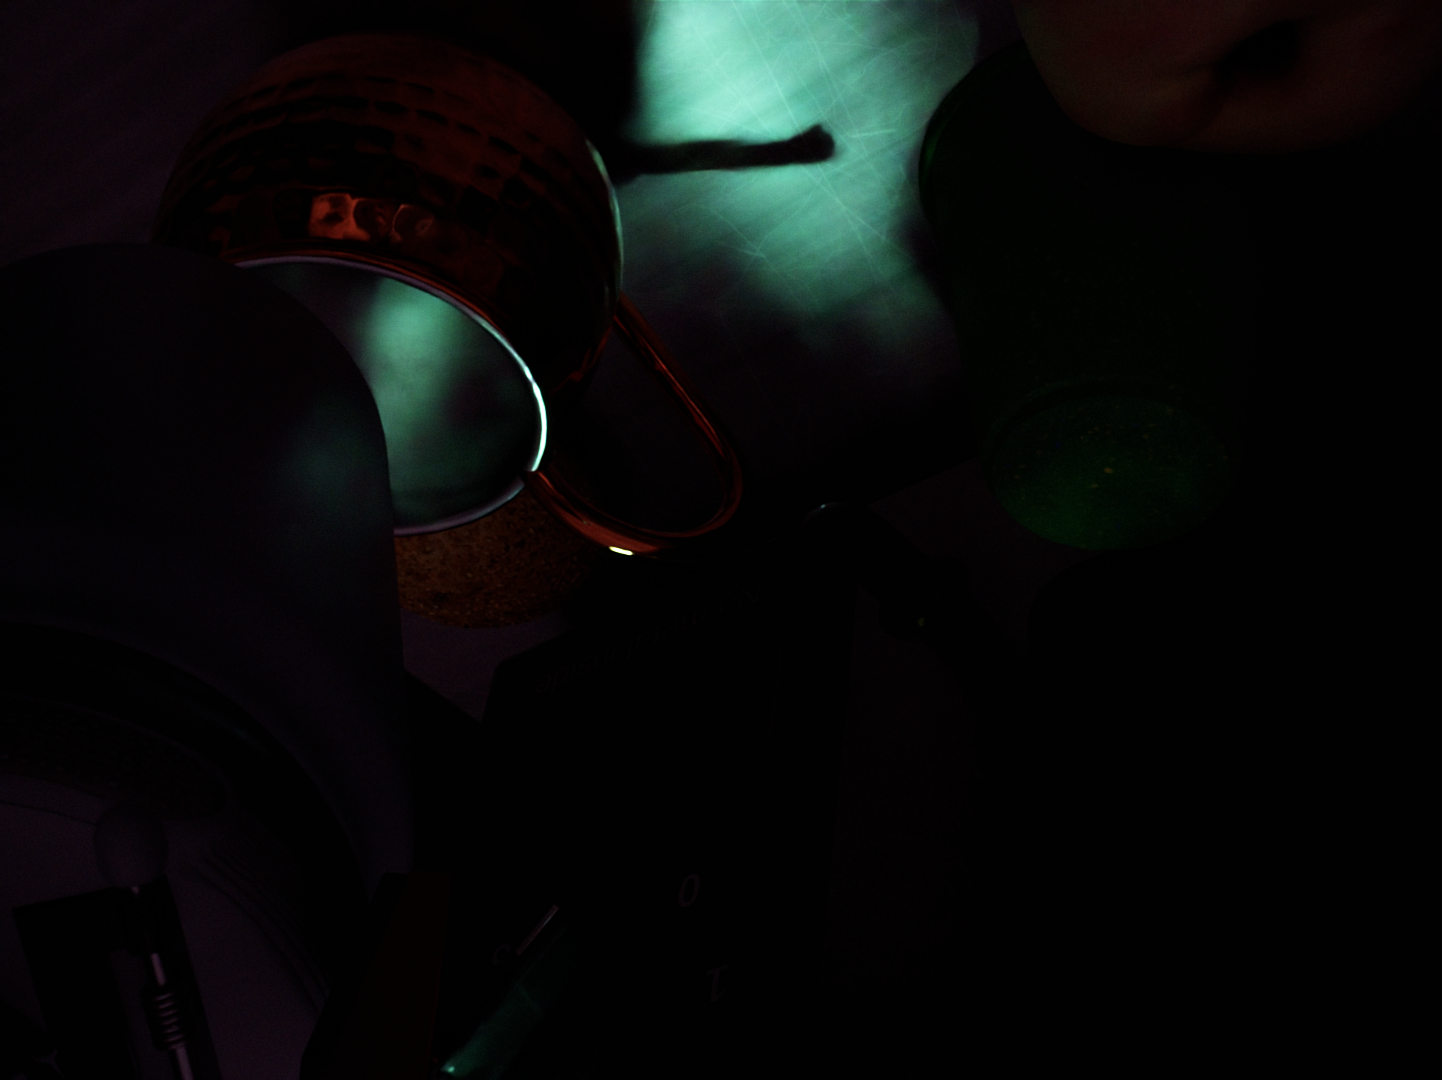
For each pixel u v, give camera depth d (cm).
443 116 47.2
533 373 46.5
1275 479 49.7
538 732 62.4
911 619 54.4
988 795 49.2
